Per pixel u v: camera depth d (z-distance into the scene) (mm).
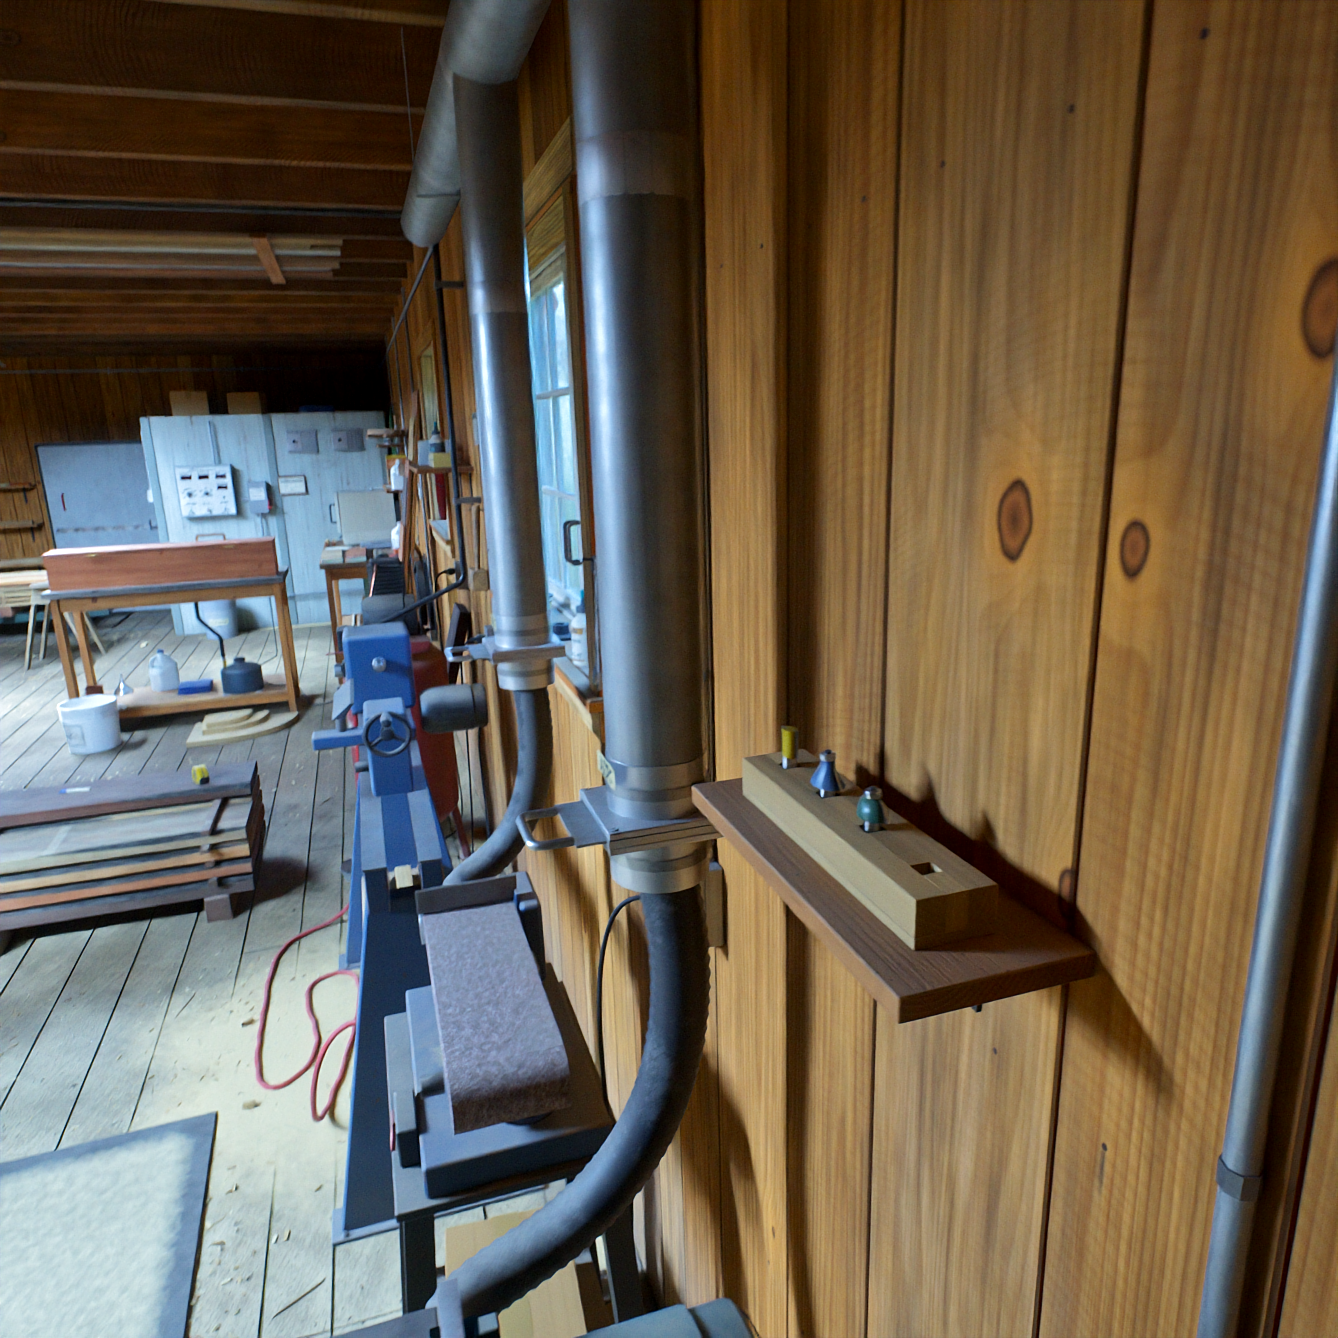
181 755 5402
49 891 3360
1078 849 594
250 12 2417
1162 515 500
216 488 8454
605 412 855
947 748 716
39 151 2851
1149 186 485
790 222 866
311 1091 2332
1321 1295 459
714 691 1201
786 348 902
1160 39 470
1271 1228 483
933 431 689
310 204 3619
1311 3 397
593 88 786
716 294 1054
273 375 10306
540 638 1716
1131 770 540
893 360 732
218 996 3054
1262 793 461
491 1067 1214
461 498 3260
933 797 741
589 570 1727
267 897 3702
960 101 620
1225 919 489
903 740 775
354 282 5900
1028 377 587
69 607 5634
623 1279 1374
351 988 3070
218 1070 2692
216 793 3738
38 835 3494
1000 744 653
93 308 6530
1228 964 491
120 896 3447
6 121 2796
